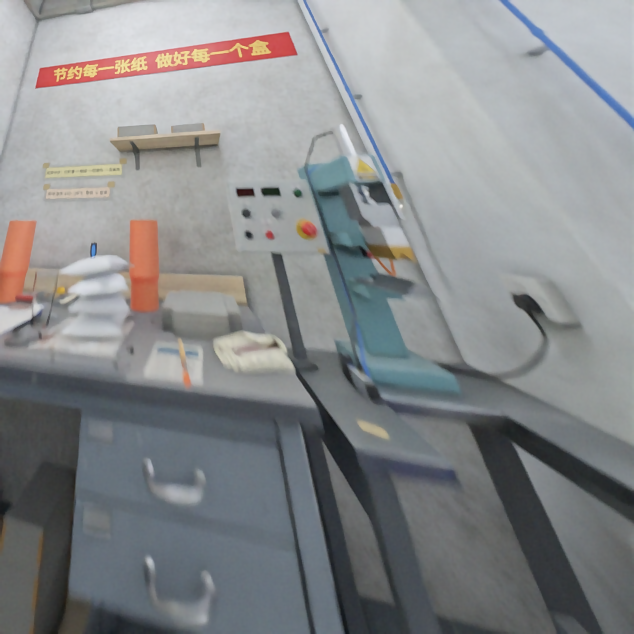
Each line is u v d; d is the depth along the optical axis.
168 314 0.776
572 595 0.504
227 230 1.189
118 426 0.505
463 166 0.784
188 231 1.224
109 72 1.814
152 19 1.977
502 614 0.648
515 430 0.486
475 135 0.742
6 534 0.630
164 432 0.487
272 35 1.642
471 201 0.771
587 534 0.596
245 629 0.375
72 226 1.364
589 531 0.593
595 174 0.603
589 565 0.598
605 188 0.588
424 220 0.936
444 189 0.850
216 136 1.267
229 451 0.457
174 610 0.371
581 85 0.692
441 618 0.663
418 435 0.447
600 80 0.687
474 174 0.756
